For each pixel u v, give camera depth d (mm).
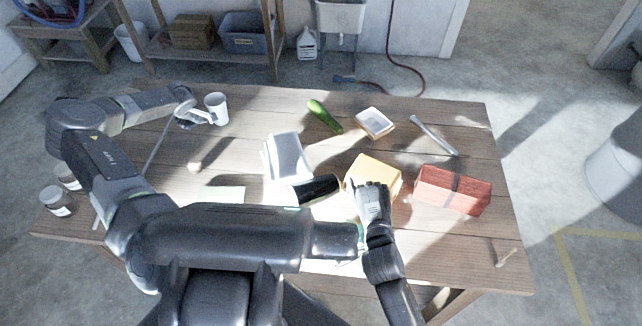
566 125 2395
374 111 1236
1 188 2152
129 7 2929
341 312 1650
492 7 3447
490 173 1104
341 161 1149
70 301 1704
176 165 1153
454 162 1136
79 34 2559
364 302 1677
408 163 1137
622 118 2428
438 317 1337
